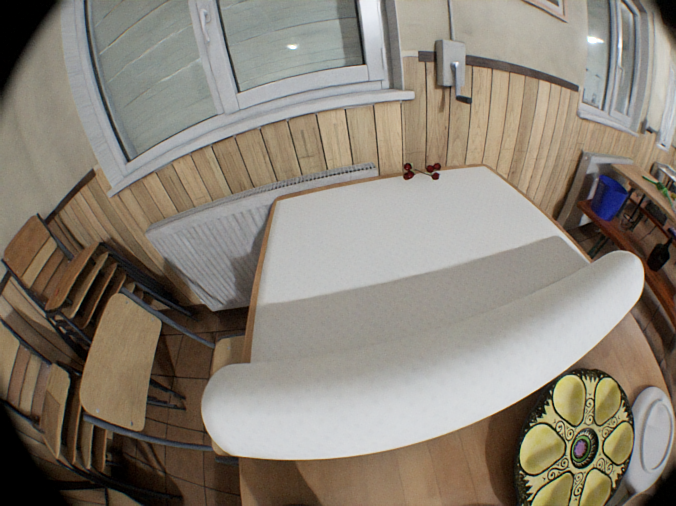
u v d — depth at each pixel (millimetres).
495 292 325
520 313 205
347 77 622
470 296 329
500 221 449
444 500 130
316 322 335
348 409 159
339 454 159
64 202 473
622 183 951
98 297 510
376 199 568
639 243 575
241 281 961
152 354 375
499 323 202
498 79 590
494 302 312
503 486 121
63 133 295
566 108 655
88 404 139
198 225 722
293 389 177
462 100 552
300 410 160
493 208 487
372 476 168
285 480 165
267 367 216
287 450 152
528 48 480
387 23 510
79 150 393
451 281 357
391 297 352
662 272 402
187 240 754
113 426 166
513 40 468
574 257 337
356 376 184
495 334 189
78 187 480
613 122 710
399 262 404
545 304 201
